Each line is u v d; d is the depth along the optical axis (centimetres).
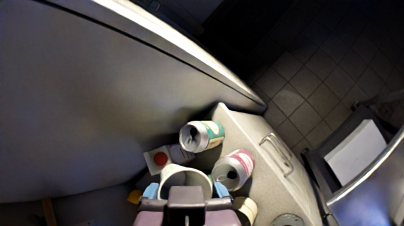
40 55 9.6
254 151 32.0
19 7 5.4
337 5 77.4
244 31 127.0
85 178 32.5
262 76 116.0
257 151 31.6
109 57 15.2
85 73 14.6
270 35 113.4
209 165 38.1
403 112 44.1
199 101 36.5
